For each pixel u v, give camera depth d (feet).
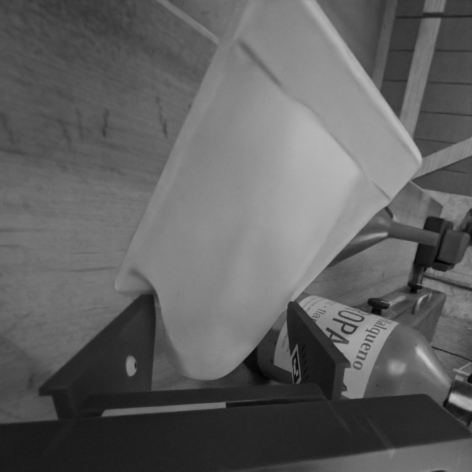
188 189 0.326
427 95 6.405
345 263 1.428
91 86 0.443
